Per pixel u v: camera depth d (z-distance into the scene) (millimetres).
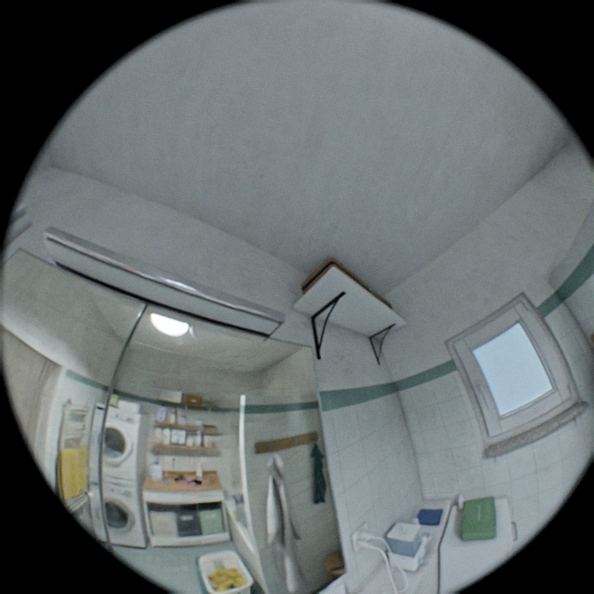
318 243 752
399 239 770
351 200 580
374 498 319
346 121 311
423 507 341
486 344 555
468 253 711
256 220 602
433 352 779
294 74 157
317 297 590
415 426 691
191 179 383
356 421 514
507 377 408
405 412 777
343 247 790
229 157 365
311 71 151
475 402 501
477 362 560
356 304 667
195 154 313
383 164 446
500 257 530
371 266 928
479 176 396
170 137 221
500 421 343
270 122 294
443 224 680
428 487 434
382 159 428
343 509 251
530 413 228
